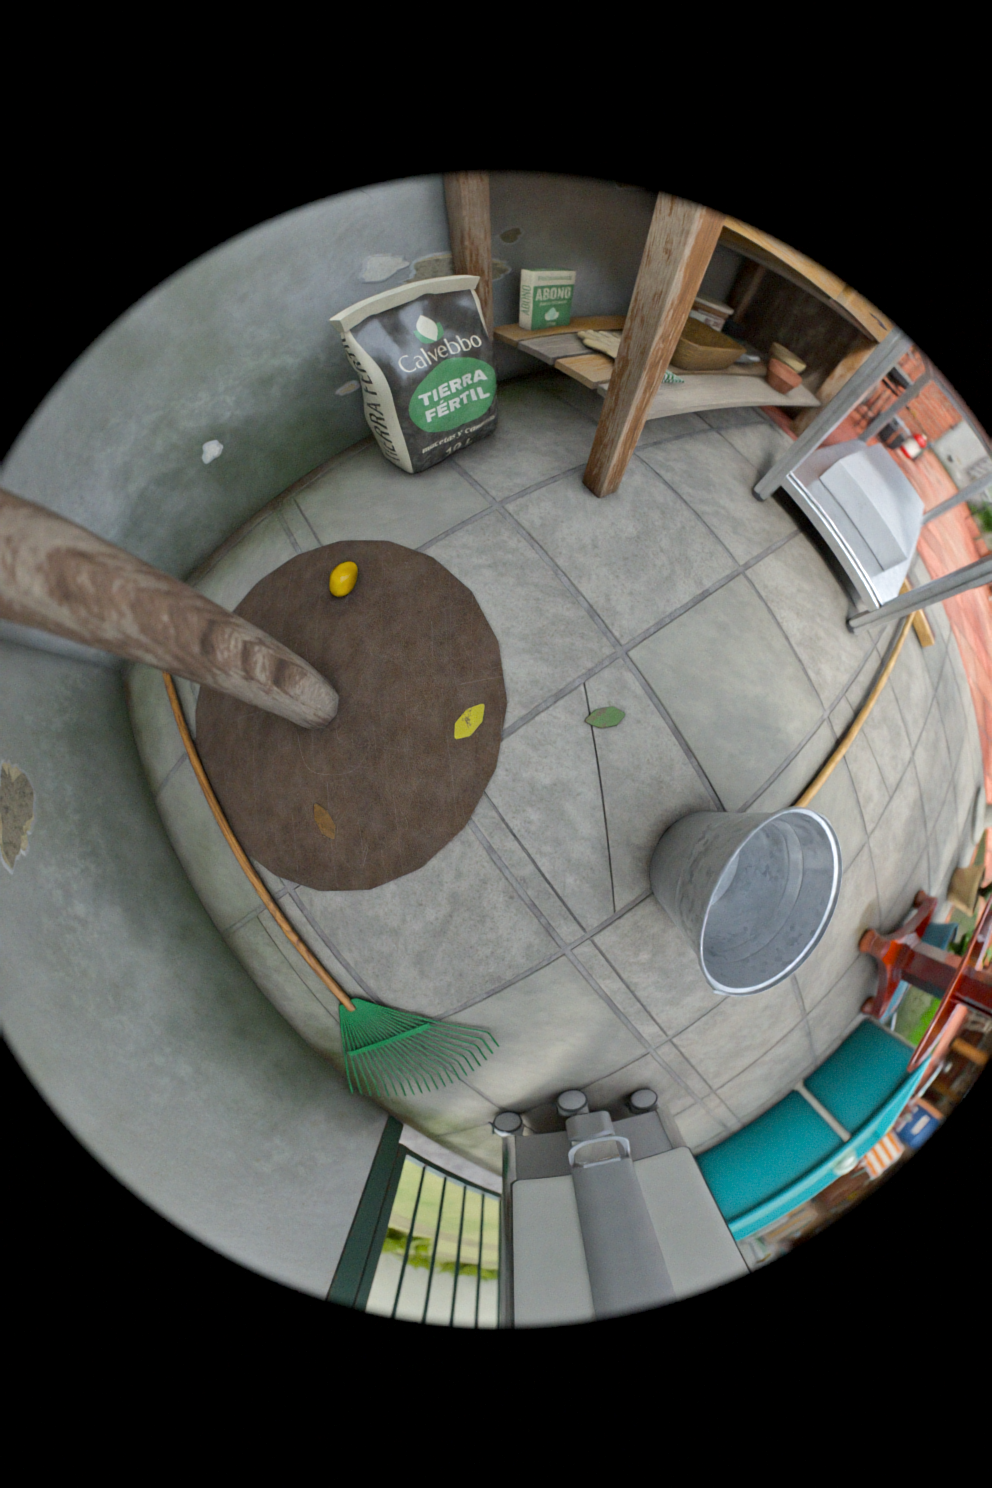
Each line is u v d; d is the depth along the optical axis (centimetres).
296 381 37.1
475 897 60.4
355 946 60.1
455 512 63.0
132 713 62.1
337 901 60.4
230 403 31.5
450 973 59.8
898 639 58.6
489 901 60.4
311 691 48.6
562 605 62.2
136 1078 15.1
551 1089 58.4
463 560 62.6
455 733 60.7
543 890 60.3
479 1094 58.5
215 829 60.9
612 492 62.7
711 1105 57.2
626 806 60.8
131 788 54.9
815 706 61.3
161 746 61.7
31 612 5.7
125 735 58.6
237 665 30.0
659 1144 37.9
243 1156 19.2
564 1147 43.8
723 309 26.1
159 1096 16.4
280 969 59.8
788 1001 58.6
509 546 62.7
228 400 30.5
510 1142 46.8
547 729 61.3
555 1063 58.8
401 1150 49.1
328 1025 59.2
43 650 30.6
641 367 28.1
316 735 60.9
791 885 44.4
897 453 67.6
